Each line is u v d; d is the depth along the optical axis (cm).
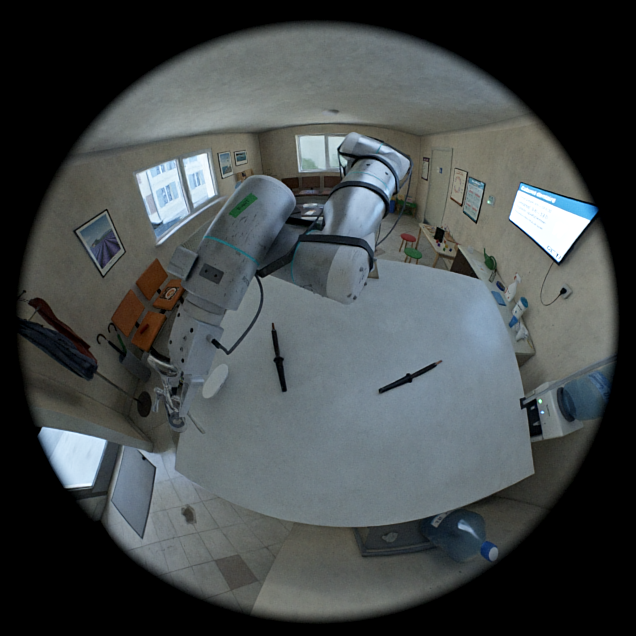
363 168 26.4
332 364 67.6
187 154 138.3
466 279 96.2
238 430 52.7
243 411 57.2
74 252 45.2
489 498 46.4
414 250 229.1
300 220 28.8
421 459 42.3
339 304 85.3
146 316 155.0
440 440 45.0
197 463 42.3
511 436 33.7
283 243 27.0
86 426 35.7
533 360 66.0
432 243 203.4
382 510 32.2
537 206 41.1
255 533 64.3
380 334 74.4
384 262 105.0
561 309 39.6
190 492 80.4
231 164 249.9
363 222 25.7
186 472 38.5
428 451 43.6
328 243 25.0
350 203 25.3
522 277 83.5
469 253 142.7
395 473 41.0
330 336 75.1
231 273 21.1
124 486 54.6
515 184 56.5
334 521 31.4
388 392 59.4
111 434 55.6
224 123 124.6
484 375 56.5
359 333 75.2
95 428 42.5
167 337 190.6
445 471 36.5
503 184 71.9
